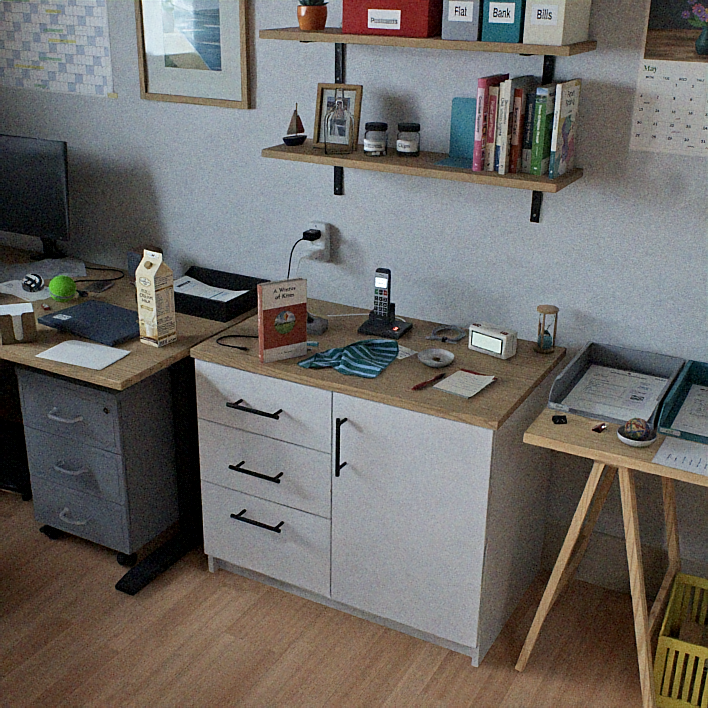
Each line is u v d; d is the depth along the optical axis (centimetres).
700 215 243.7
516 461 251.2
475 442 231.8
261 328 253.2
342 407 247.7
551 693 248.1
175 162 318.3
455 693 247.5
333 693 246.9
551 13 223.2
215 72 298.1
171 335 274.8
